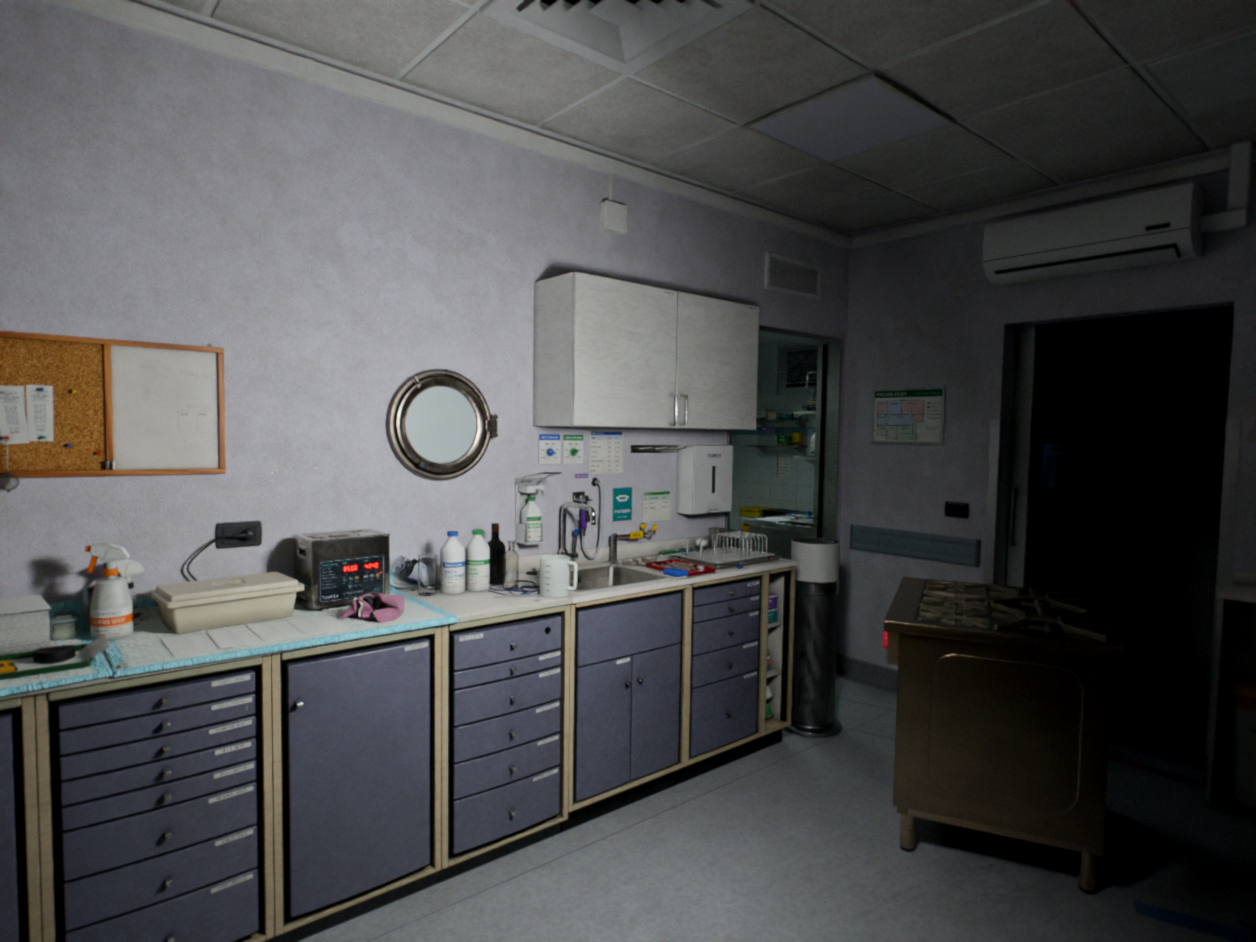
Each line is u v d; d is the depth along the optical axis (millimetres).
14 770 1678
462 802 2396
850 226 4381
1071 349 6493
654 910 2298
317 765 2085
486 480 2981
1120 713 4020
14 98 1985
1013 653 2446
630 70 2520
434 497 2839
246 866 1980
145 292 2200
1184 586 5911
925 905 2344
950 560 4076
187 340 2277
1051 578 6666
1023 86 2610
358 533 2552
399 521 2753
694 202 3652
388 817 2228
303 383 2505
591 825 2790
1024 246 3567
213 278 2313
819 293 4321
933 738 2562
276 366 2446
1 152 1974
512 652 2481
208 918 1922
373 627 2190
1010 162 3337
